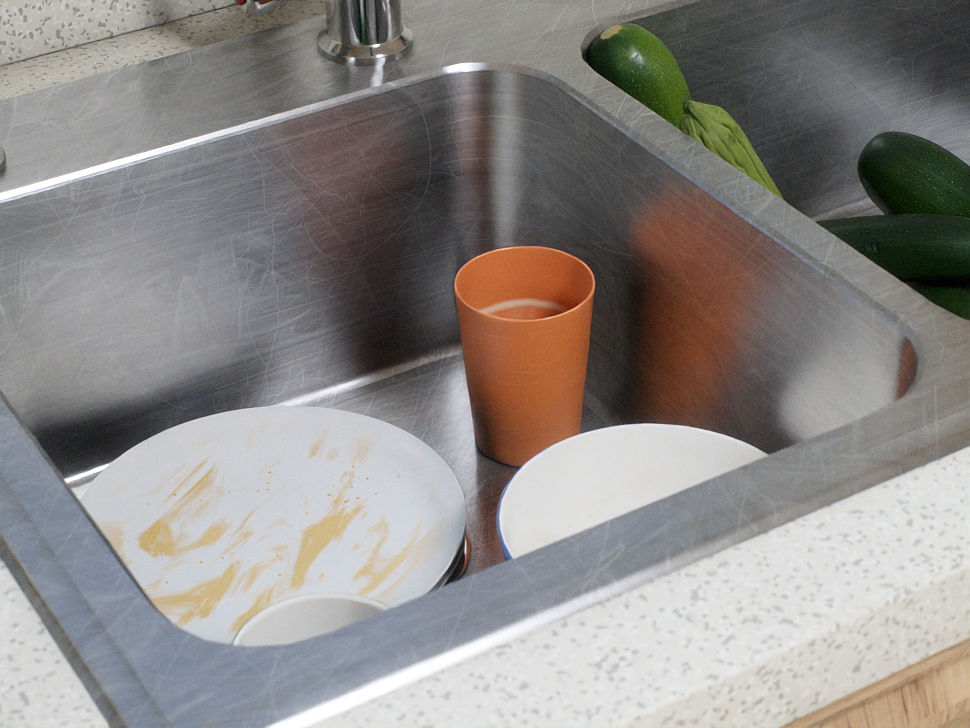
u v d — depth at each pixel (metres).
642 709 0.735
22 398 1.093
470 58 1.154
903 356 0.930
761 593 0.784
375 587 1.031
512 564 0.798
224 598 1.030
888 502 0.828
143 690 0.744
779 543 0.808
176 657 0.759
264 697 0.741
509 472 1.129
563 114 1.133
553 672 0.752
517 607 0.775
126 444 1.139
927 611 0.795
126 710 0.734
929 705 0.884
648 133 1.078
